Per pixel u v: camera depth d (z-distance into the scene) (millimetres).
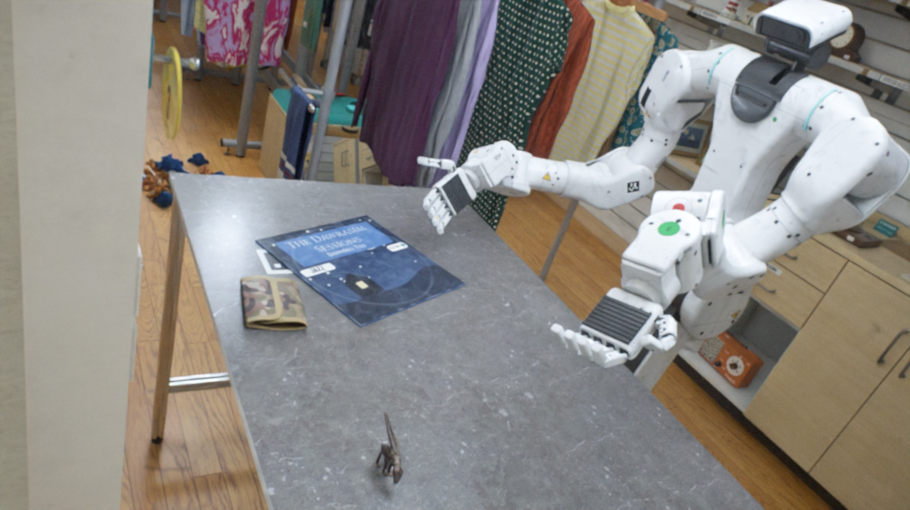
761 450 2597
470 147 2426
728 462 2469
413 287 1303
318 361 1036
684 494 1015
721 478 1075
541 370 1191
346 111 3274
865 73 2534
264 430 883
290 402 942
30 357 680
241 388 938
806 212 1093
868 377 2230
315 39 1906
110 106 580
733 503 1030
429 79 1865
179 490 1701
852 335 2270
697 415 2678
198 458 1802
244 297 1099
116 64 564
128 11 546
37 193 593
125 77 573
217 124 3844
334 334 1107
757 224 1151
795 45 1145
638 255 866
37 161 578
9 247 667
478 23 1803
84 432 766
